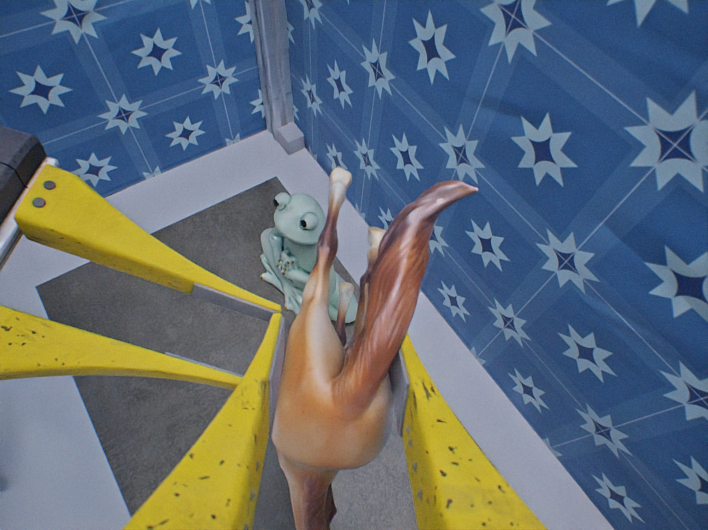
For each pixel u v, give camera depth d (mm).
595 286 316
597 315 328
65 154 513
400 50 371
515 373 464
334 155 582
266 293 540
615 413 363
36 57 424
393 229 172
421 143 409
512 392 489
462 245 433
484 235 396
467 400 499
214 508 99
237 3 497
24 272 532
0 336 175
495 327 454
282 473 449
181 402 474
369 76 427
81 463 442
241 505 103
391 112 425
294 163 640
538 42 263
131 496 430
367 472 455
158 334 506
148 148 572
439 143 386
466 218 406
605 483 423
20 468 436
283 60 552
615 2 218
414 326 536
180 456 449
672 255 256
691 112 213
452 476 112
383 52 391
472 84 322
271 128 654
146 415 465
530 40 266
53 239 203
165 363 197
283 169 633
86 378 478
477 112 331
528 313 397
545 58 264
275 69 556
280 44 533
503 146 326
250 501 116
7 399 464
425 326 537
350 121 502
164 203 592
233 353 503
